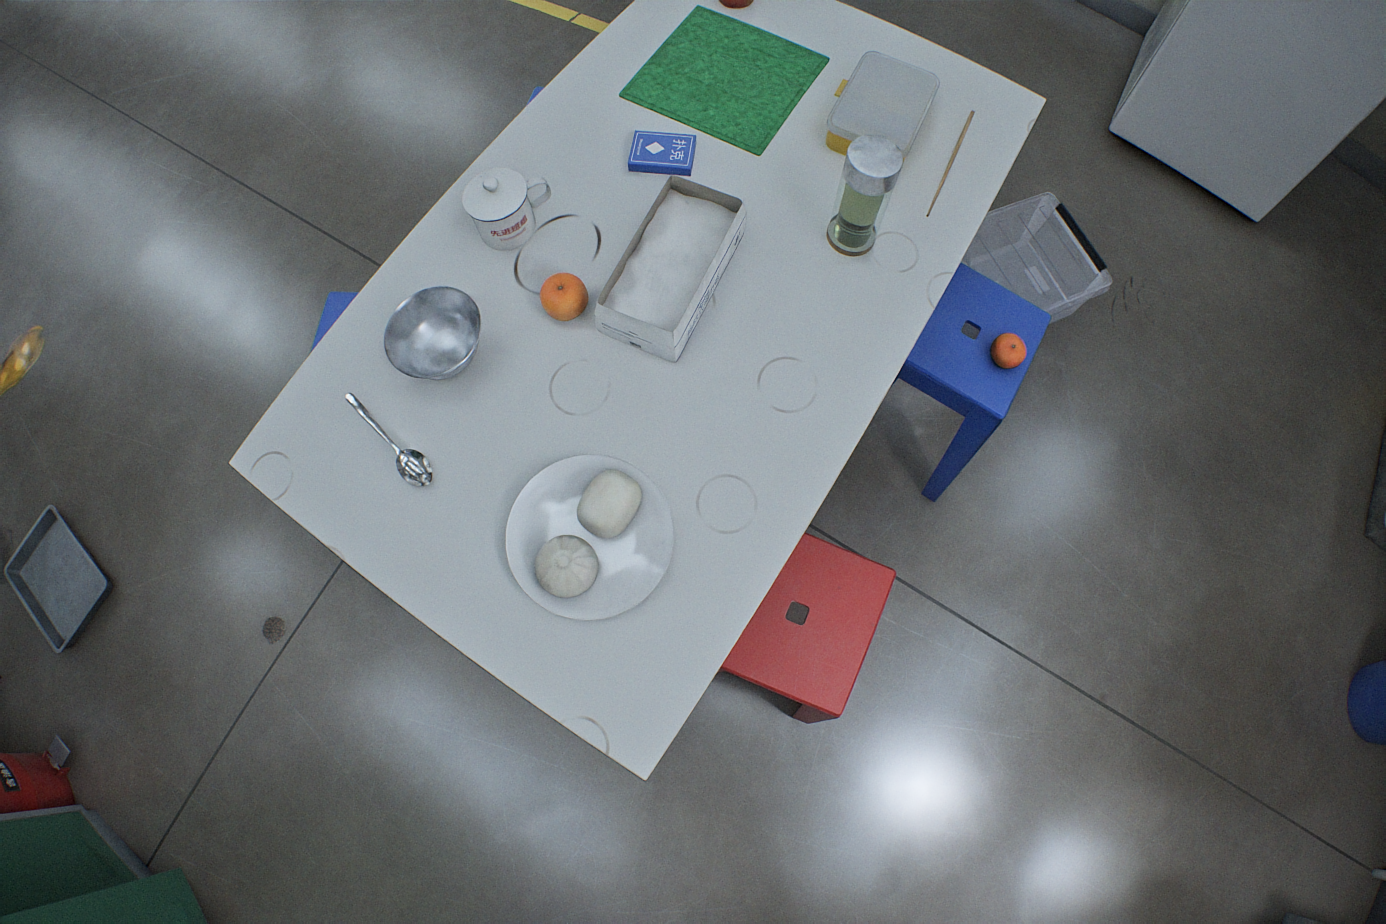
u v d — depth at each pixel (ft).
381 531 2.884
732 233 3.037
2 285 6.365
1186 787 4.570
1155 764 4.641
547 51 6.821
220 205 6.441
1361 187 6.178
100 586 5.302
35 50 7.665
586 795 4.780
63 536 5.447
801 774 4.775
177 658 5.120
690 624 2.738
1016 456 5.394
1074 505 5.260
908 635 5.031
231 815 4.749
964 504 5.298
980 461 5.392
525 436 2.985
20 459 5.707
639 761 2.592
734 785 4.771
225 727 4.954
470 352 2.887
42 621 5.111
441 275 3.235
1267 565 5.033
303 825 4.731
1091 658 4.909
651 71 3.555
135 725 4.957
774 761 4.810
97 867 4.105
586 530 2.839
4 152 7.041
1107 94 6.518
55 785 4.635
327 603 5.230
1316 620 4.868
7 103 7.353
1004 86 3.502
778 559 2.800
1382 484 5.060
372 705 4.996
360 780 4.832
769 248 3.214
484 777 4.830
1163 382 5.539
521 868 4.633
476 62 6.822
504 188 3.017
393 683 5.042
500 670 2.707
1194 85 5.193
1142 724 4.738
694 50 3.595
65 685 5.056
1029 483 5.326
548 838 4.694
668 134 3.357
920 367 4.048
